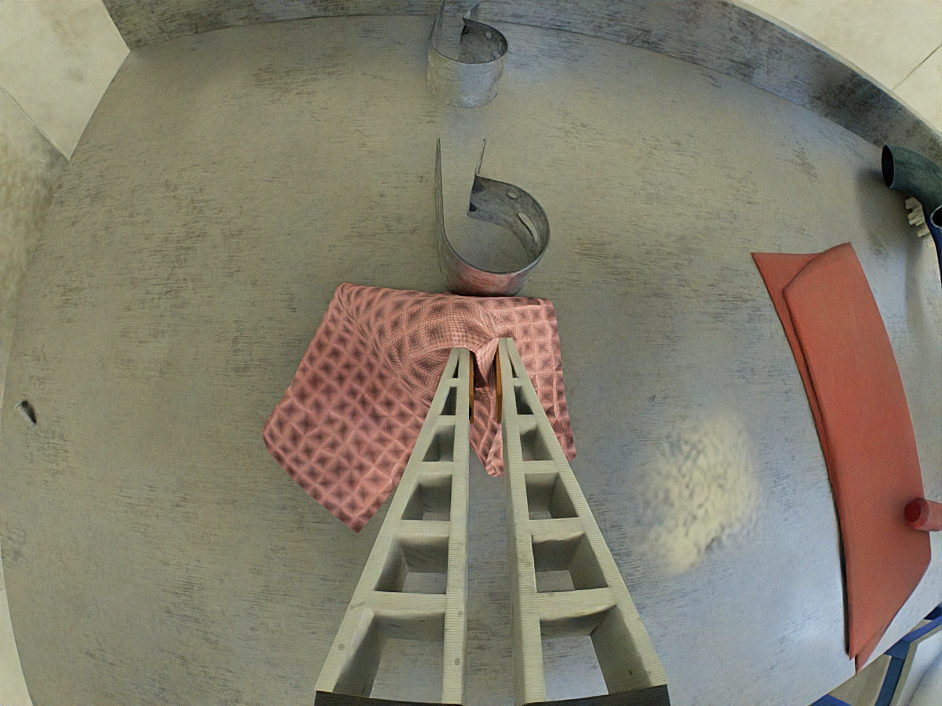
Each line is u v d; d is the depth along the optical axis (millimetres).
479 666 173
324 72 258
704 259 250
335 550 182
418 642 174
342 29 273
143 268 206
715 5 244
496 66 230
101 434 178
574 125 266
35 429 170
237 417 193
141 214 215
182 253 211
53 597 144
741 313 243
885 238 298
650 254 245
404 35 276
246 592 170
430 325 111
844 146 328
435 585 183
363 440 192
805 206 283
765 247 261
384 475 192
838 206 293
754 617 191
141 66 249
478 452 171
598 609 50
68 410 178
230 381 197
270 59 258
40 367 180
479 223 236
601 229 245
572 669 176
